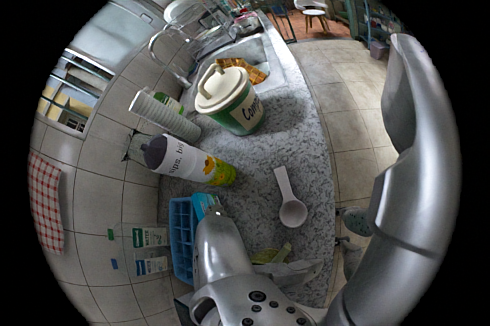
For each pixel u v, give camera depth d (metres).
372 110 0.817
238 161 0.342
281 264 0.103
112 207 0.295
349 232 0.766
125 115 0.353
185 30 0.580
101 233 0.230
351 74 0.953
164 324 0.255
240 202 0.314
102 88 1.136
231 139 0.369
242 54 0.597
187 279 0.303
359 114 0.886
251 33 0.483
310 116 0.281
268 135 0.320
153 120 0.296
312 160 0.261
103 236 0.234
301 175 0.265
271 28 0.459
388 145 0.709
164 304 0.327
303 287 0.200
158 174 0.496
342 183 0.882
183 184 0.420
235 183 0.331
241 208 0.309
